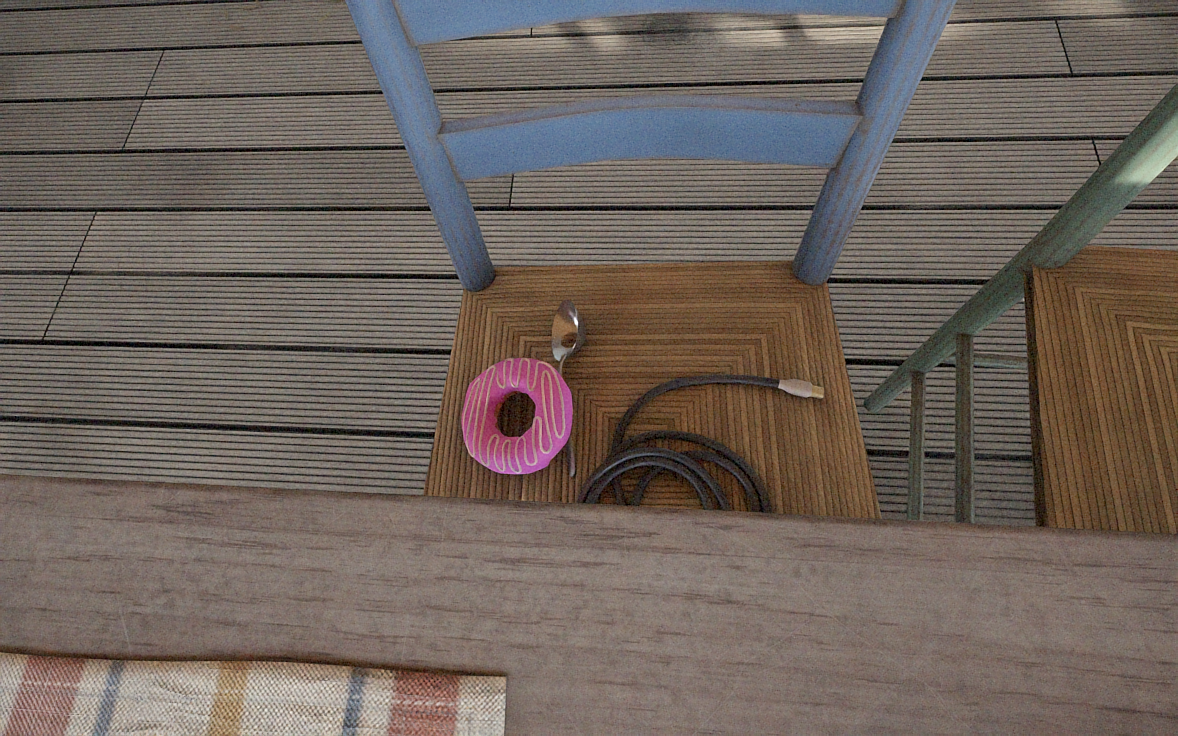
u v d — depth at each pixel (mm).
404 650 196
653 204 1151
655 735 181
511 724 186
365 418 1045
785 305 561
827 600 191
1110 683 176
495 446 497
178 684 198
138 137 1343
